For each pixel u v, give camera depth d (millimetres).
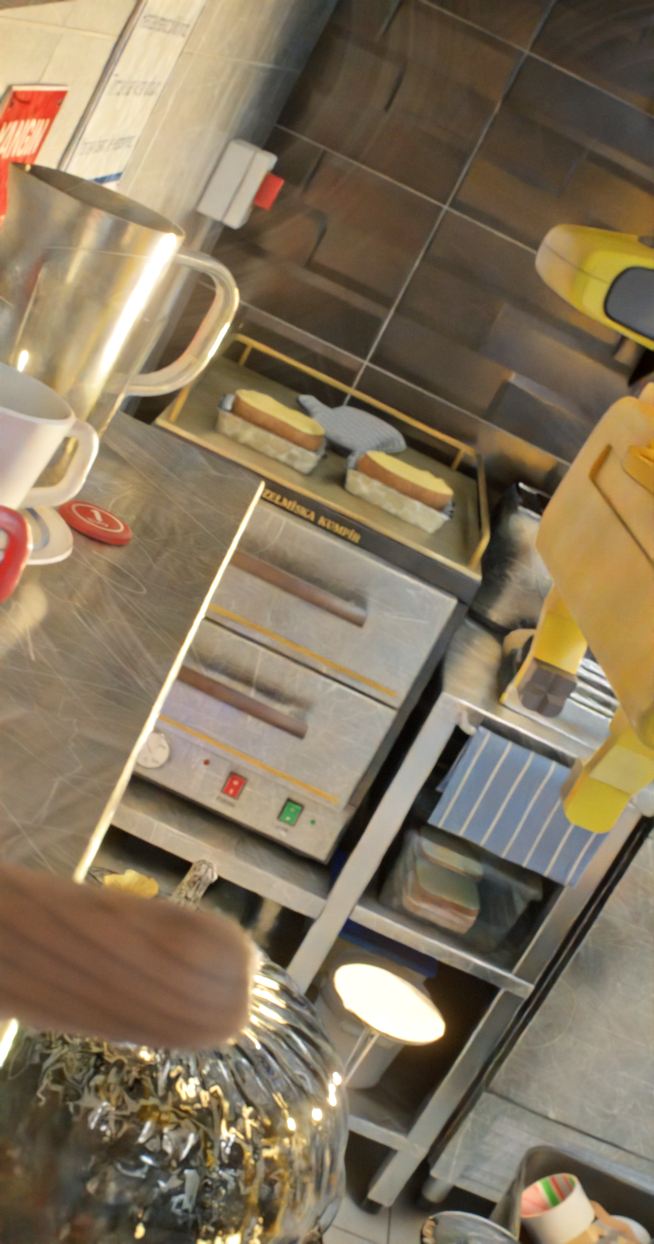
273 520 2294
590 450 658
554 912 2452
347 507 2337
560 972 2464
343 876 2453
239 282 2880
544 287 2851
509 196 2806
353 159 2803
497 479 2960
